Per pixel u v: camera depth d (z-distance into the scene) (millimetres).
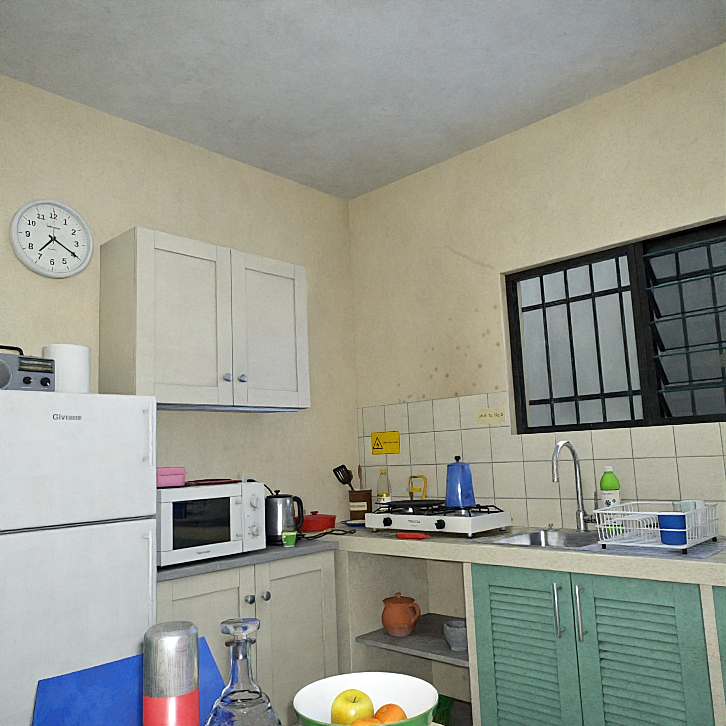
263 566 2473
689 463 2385
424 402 3251
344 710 1091
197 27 2193
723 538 2211
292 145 3044
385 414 3425
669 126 2520
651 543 2051
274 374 2796
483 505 2974
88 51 2294
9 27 2152
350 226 3709
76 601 1744
